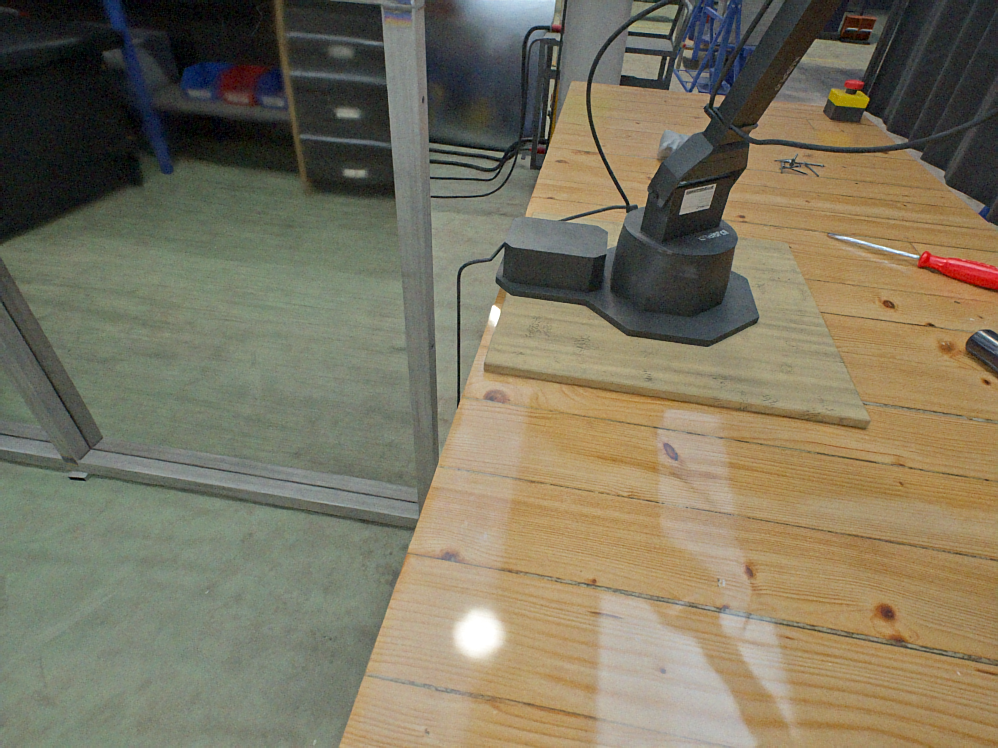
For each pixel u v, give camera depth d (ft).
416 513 4.105
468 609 1.223
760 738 1.065
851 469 1.606
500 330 1.957
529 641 1.178
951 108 3.592
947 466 1.637
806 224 2.897
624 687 1.120
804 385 1.821
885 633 1.239
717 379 1.819
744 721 1.086
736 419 1.737
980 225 3.011
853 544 1.411
